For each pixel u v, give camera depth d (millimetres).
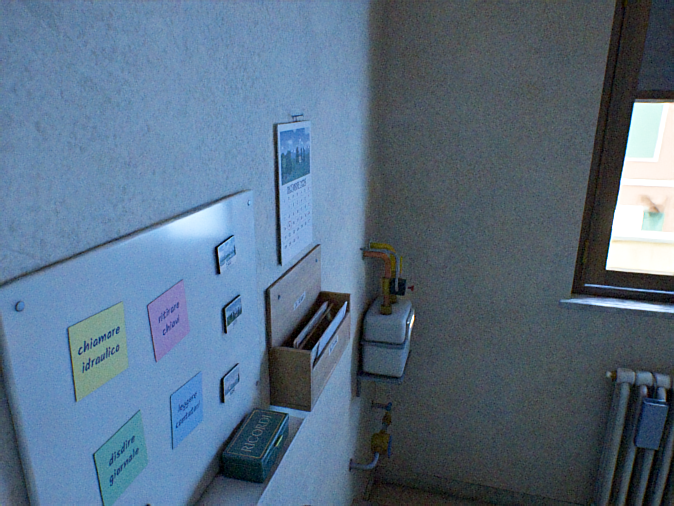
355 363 1830
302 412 1252
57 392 465
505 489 2297
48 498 466
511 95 1833
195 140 676
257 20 824
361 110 1581
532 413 2158
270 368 1001
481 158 1921
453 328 2143
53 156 453
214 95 713
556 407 2123
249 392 893
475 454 2286
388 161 2016
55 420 466
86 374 498
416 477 2393
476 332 2122
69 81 463
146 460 608
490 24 1786
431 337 2181
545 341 2056
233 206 772
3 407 425
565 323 2014
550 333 2041
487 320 2095
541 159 1867
